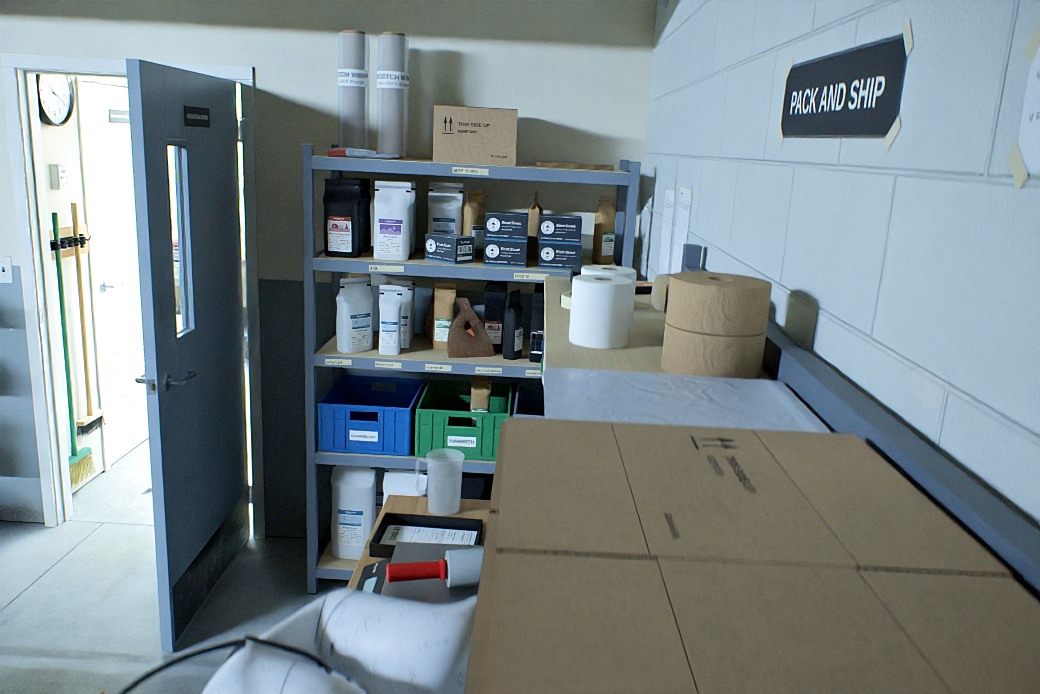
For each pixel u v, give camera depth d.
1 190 3.525
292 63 3.374
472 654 0.479
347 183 3.120
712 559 0.589
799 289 1.313
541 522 0.633
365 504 3.426
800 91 1.357
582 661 0.464
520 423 0.855
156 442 2.797
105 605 3.271
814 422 0.994
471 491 3.399
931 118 0.896
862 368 1.046
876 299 1.015
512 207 3.492
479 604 0.531
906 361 0.924
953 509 0.699
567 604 0.521
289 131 3.439
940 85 0.880
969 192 0.808
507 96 3.385
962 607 0.542
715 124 2.032
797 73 1.382
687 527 0.637
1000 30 0.769
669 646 0.483
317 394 3.709
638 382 1.120
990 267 0.763
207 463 3.254
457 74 3.369
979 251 0.784
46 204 3.665
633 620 0.507
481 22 3.320
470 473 3.428
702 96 2.222
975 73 0.809
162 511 2.857
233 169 3.396
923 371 0.883
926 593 0.558
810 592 0.551
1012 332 0.723
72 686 2.792
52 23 3.359
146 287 2.670
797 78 1.379
